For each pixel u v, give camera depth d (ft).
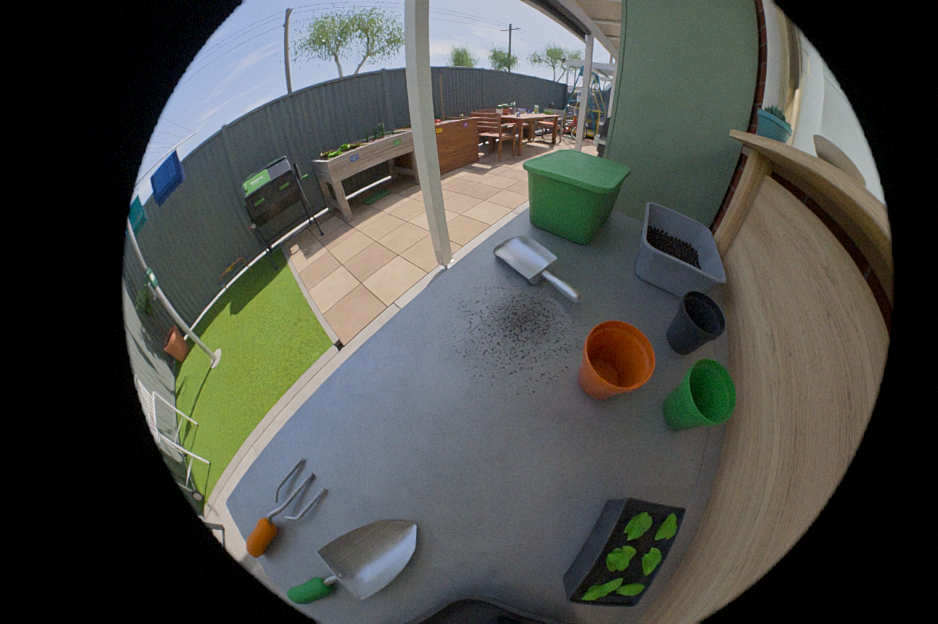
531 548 0.463
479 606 0.242
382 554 0.364
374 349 1.032
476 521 0.543
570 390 0.929
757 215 1.002
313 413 0.743
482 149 14.284
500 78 13.065
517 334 1.134
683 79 1.349
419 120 3.022
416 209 7.867
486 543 0.478
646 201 2.555
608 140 2.366
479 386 0.941
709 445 0.650
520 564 0.411
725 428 0.682
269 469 0.453
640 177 2.418
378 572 0.282
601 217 1.577
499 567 0.400
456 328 1.149
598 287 1.372
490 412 0.861
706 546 0.235
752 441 0.446
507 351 1.066
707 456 0.614
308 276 5.338
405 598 0.219
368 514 0.489
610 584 0.221
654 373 0.961
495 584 0.338
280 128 4.624
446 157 10.132
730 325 1.089
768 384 0.526
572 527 0.517
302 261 5.830
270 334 3.826
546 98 19.197
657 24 1.028
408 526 0.487
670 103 1.634
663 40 1.146
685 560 0.252
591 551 0.373
